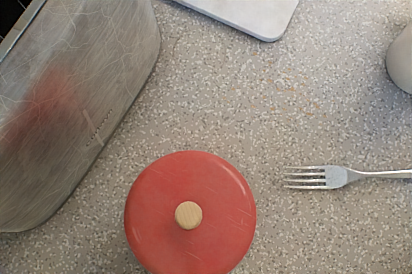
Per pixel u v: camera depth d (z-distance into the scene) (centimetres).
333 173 45.7
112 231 45.3
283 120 47.4
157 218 35.6
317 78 48.2
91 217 45.6
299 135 47.1
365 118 47.4
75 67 31.6
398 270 44.4
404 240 45.0
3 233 45.3
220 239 35.3
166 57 48.8
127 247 45.0
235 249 35.4
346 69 48.4
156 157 46.7
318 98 47.8
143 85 46.6
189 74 48.4
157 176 36.4
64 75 30.9
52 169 37.2
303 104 47.7
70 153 38.8
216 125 47.3
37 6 29.3
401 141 46.9
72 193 45.1
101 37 32.7
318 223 45.3
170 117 47.5
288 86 48.1
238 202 36.0
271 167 46.4
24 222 40.1
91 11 30.2
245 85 48.1
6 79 28.4
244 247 35.6
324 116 47.4
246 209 36.0
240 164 46.5
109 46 34.6
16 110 28.6
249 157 46.7
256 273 44.5
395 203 45.7
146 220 35.7
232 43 49.0
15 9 33.5
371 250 44.8
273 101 47.8
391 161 46.5
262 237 45.1
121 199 45.9
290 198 45.8
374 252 44.8
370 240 45.0
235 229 35.5
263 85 48.1
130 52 38.9
